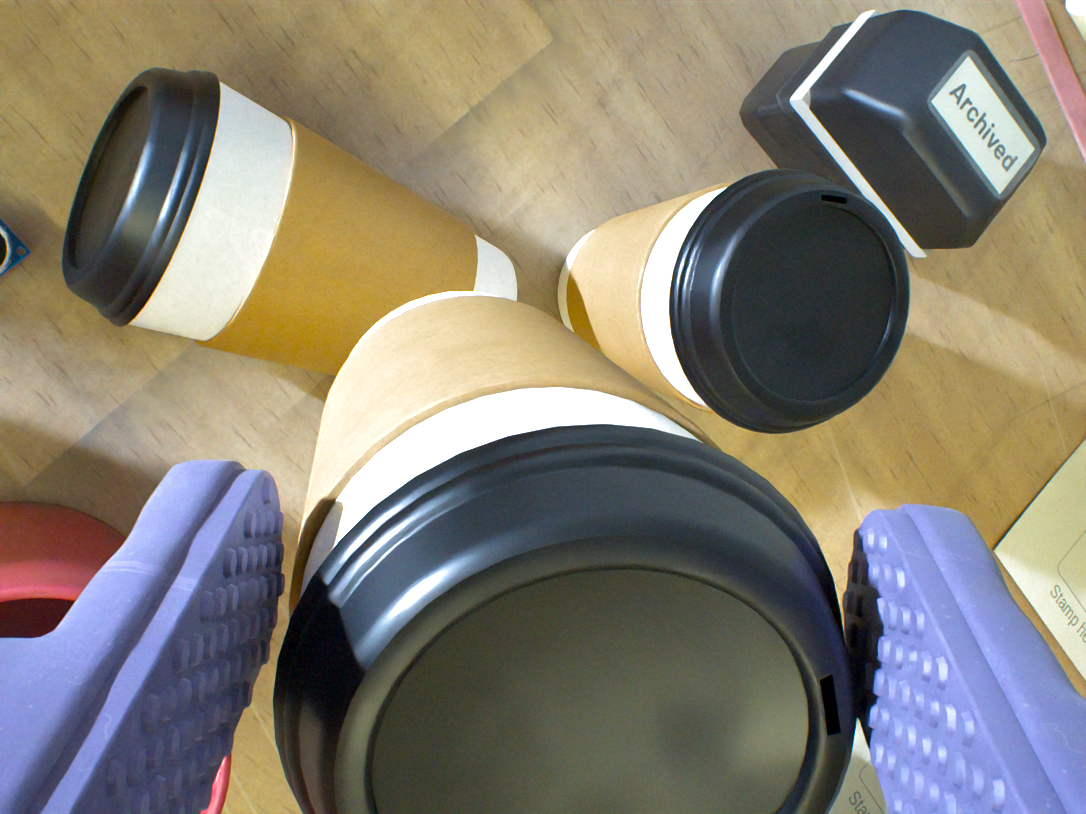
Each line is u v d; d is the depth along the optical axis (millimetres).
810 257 305
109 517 349
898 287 315
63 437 341
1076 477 495
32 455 339
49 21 327
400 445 148
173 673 111
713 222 302
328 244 304
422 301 214
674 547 124
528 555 122
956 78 351
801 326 308
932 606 122
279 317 306
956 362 464
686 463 133
